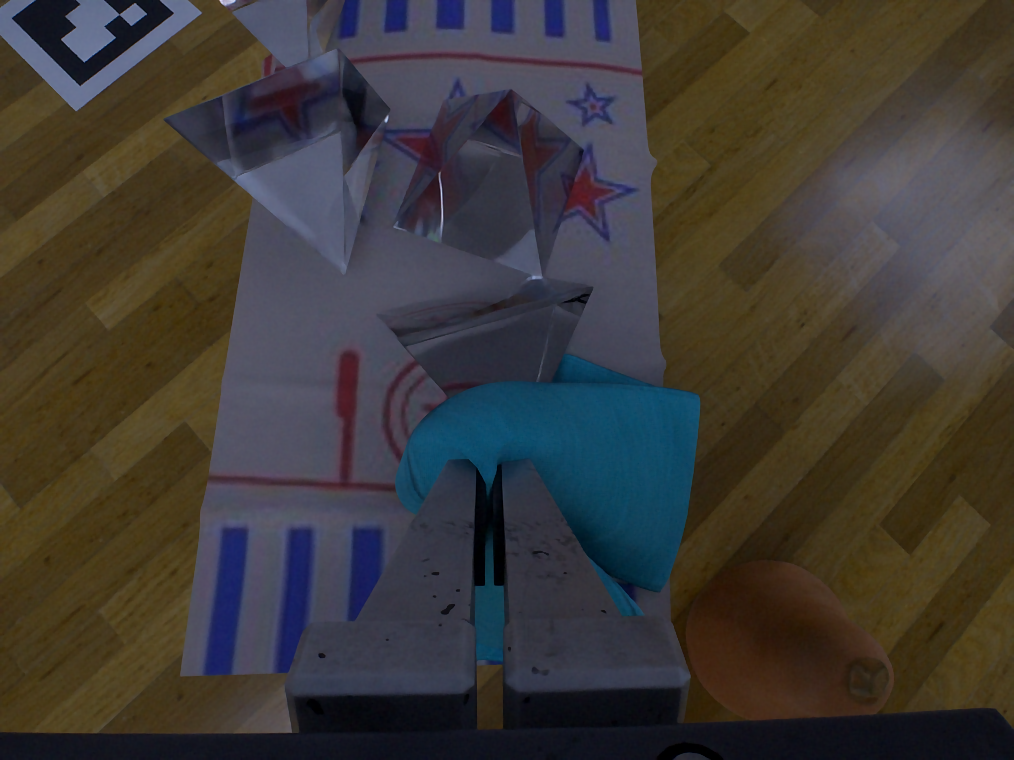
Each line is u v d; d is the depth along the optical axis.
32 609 0.306
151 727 0.297
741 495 0.333
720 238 0.365
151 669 0.303
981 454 0.342
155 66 0.376
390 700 0.079
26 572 0.310
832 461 0.338
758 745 0.071
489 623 0.176
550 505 0.131
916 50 0.400
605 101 0.281
